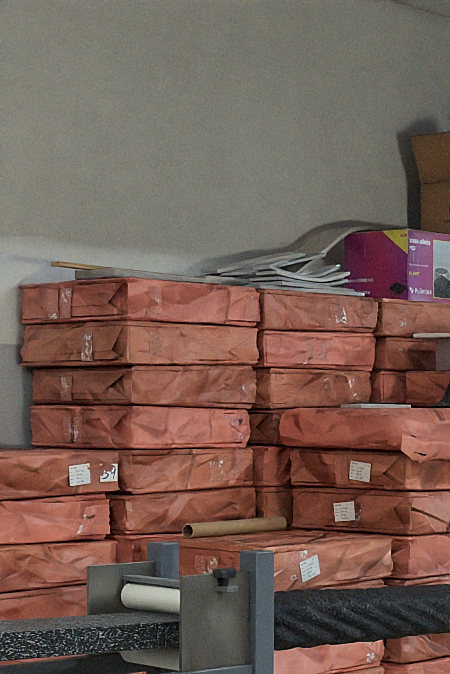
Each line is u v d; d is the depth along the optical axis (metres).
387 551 4.464
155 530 4.515
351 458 4.646
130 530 4.452
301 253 5.287
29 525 4.187
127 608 2.805
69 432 4.608
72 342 4.585
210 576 2.627
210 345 4.688
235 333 4.756
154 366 4.532
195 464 4.621
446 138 5.865
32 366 4.717
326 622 2.850
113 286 4.489
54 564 4.256
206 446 4.678
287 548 4.184
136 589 2.765
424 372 5.145
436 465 4.626
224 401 4.701
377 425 4.498
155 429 4.510
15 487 4.159
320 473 4.718
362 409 4.578
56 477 4.254
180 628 2.589
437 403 4.930
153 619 2.655
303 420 4.716
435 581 4.601
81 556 4.315
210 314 4.681
